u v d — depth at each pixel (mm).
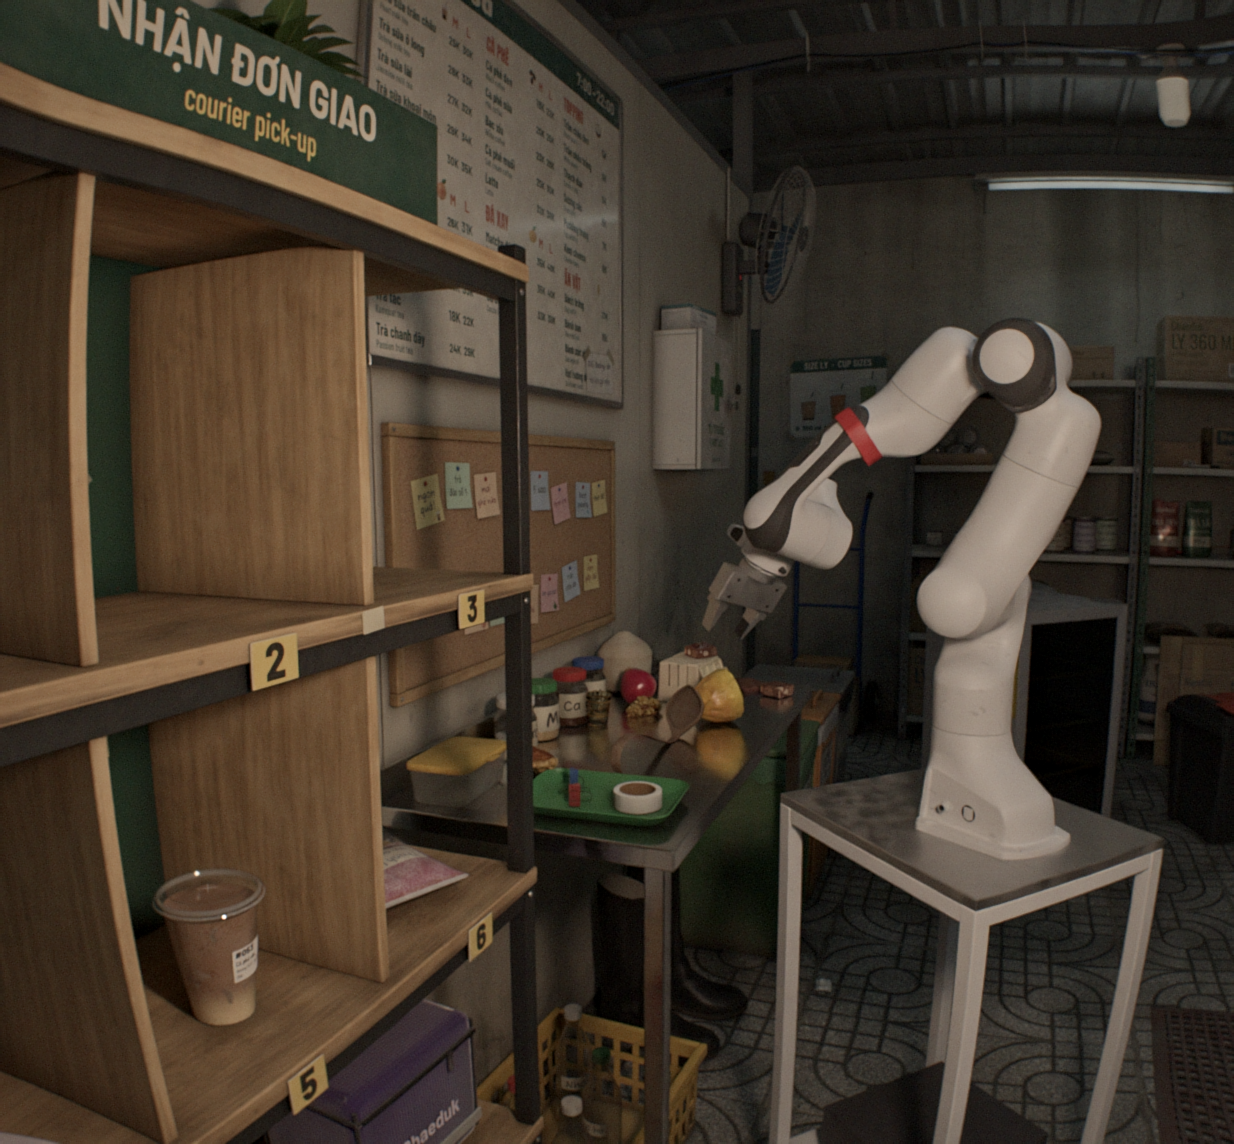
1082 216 4355
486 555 1649
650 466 2465
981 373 1192
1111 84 3390
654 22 3075
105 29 521
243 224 798
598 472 2107
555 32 1833
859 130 4193
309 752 886
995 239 4516
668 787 1429
